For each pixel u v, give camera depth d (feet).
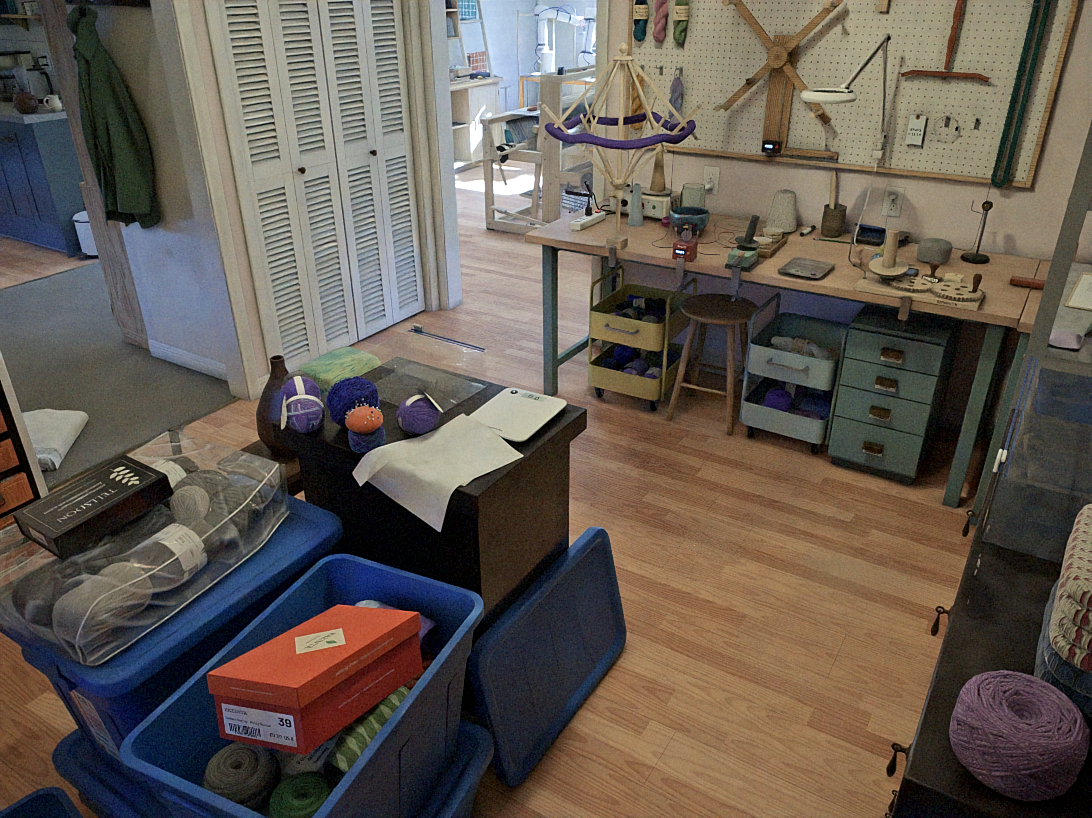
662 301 12.078
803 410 10.935
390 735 4.526
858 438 10.241
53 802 5.659
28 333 14.828
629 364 12.333
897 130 10.383
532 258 18.461
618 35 11.863
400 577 5.688
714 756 6.776
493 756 6.336
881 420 9.993
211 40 10.470
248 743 4.526
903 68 10.078
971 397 9.232
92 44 10.989
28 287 16.996
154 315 13.471
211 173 10.929
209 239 11.381
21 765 6.747
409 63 13.641
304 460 6.538
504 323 15.087
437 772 5.638
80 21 10.831
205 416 12.015
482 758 5.888
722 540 9.329
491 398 6.695
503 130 29.092
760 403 11.645
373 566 5.758
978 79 9.716
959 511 9.792
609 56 12.058
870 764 6.698
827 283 9.410
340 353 7.649
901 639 7.938
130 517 5.363
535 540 6.542
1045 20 9.074
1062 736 2.522
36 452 10.750
